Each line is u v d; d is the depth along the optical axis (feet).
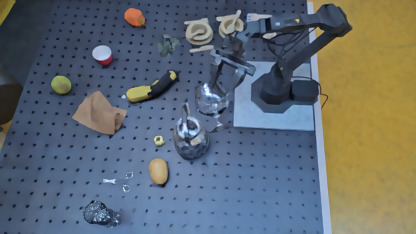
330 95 7.330
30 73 4.508
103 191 3.836
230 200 3.816
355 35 8.066
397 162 6.679
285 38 4.856
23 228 3.648
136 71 4.560
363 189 6.426
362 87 7.432
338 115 7.118
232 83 3.022
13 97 4.749
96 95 4.249
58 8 5.009
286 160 4.040
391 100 7.298
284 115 4.250
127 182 3.887
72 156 4.013
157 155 4.038
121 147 4.075
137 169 3.957
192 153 3.833
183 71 4.576
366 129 6.984
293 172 3.976
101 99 4.214
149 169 3.773
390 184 6.480
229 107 4.346
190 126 3.636
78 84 4.450
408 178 6.539
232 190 3.867
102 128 4.083
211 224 3.696
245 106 4.297
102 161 3.993
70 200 3.786
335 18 3.207
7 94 4.641
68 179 3.891
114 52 4.688
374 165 6.642
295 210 3.781
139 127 4.196
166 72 4.563
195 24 4.787
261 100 4.306
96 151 4.046
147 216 3.723
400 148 6.811
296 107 4.304
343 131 6.955
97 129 4.134
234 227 3.687
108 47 4.483
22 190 3.827
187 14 5.030
